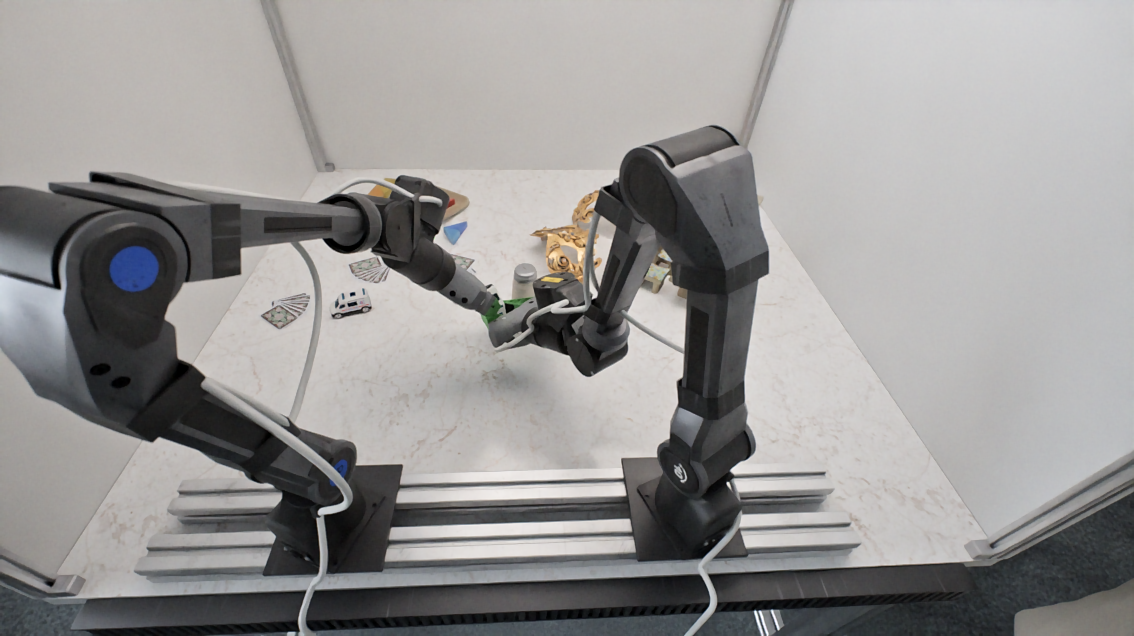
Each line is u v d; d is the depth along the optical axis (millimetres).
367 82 1119
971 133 621
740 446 477
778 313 901
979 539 603
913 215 717
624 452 679
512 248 1028
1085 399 496
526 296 814
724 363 400
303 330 834
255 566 520
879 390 774
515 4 1025
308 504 476
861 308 833
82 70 585
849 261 862
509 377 772
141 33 676
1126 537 1469
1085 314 495
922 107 698
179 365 311
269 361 781
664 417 724
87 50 592
